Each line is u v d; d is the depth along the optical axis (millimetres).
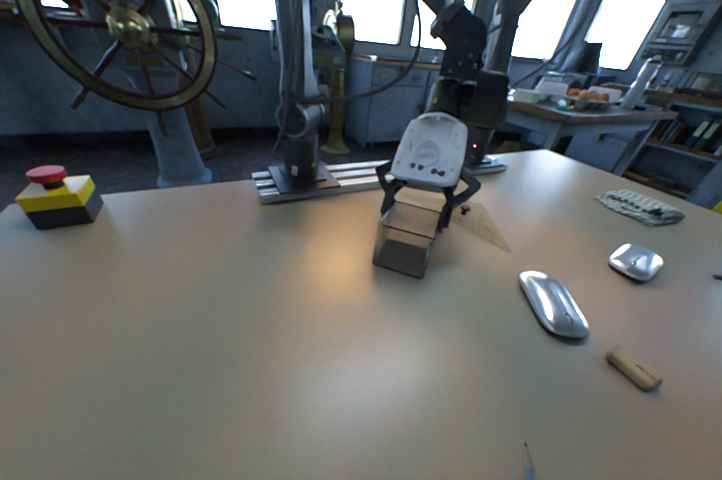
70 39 2221
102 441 216
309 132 521
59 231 412
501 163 774
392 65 2834
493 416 257
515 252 475
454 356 303
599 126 1527
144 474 203
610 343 337
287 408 247
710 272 479
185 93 1632
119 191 1981
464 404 263
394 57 3336
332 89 2712
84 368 259
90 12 1389
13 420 222
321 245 442
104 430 222
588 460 235
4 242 383
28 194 390
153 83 1679
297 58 441
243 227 462
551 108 1386
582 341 335
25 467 200
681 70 2711
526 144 3732
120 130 2681
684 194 2676
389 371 283
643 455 242
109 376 255
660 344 342
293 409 247
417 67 2967
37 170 398
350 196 587
